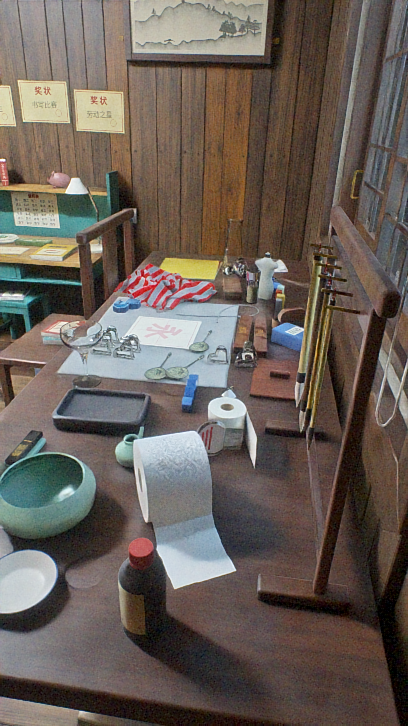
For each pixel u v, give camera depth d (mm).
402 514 591
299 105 2598
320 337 635
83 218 3008
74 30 2581
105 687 534
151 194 2923
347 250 596
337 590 632
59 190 2790
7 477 769
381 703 528
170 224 2992
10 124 2847
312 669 558
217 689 535
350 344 1024
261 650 576
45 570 656
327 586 637
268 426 963
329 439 960
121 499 794
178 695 529
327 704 525
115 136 2798
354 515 777
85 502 715
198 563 684
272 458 901
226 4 2404
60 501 689
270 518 766
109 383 1131
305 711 518
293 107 2606
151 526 744
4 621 599
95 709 543
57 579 655
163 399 1075
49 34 2605
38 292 2913
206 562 686
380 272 452
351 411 492
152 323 1449
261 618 613
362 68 1561
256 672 553
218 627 600
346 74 1604
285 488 829
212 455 901
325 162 2079
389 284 419
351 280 566
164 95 2665
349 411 498
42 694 544
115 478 839
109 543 712
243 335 1348
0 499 692
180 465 704
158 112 2709
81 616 608
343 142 1698
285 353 1304
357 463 956
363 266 490
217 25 2450
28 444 879
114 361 1226
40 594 626
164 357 1255
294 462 892
